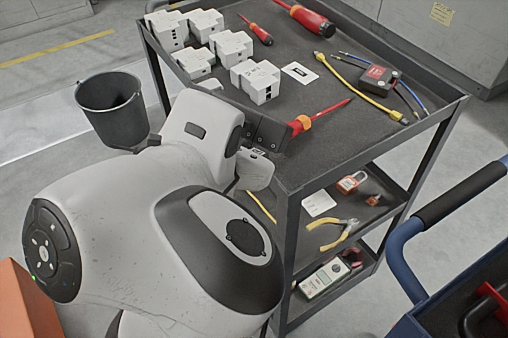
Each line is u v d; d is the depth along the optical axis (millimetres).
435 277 1379
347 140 647
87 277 221
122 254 228
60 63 2289
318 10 905
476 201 1586
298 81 753
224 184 348
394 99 712
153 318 242
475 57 1873
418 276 1383
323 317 1297
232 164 353
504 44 1727
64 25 2571
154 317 241
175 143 336
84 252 217
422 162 838
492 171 531
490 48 1790
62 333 1245
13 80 2191
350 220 906
